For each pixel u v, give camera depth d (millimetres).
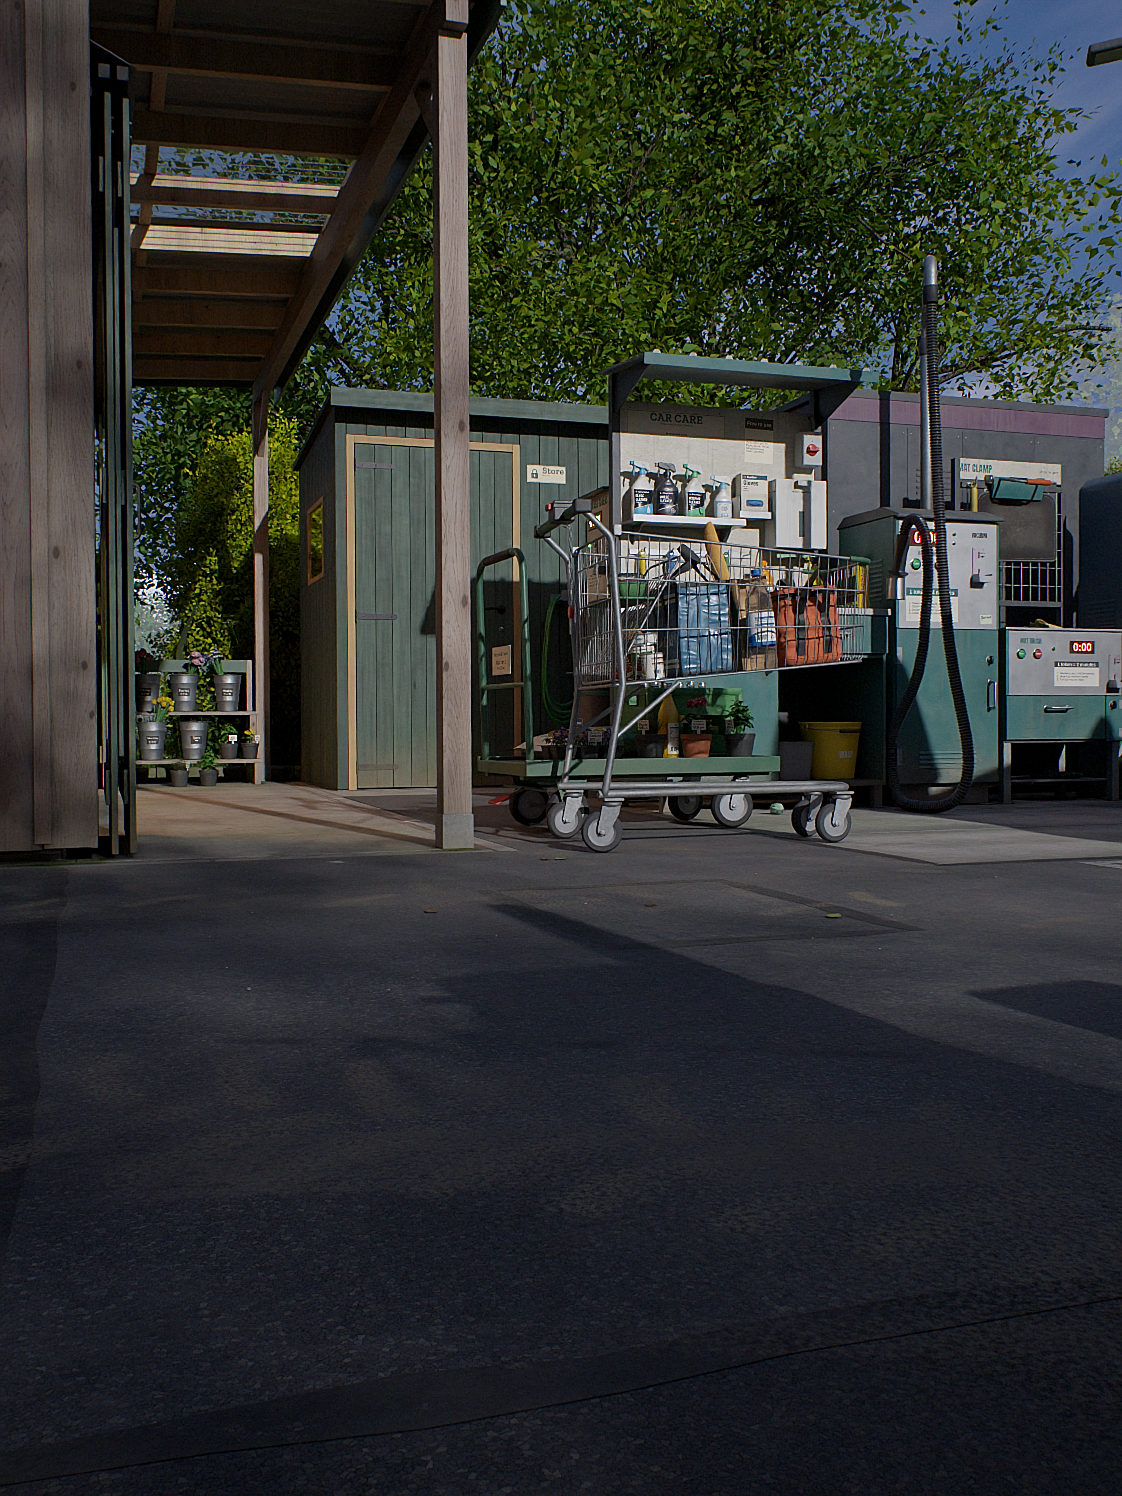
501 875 3519
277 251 6544
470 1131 1328
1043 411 7263
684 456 6407
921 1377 828
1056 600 6864
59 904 2997
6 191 3776
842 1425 772
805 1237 1053
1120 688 6517
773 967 2196
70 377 3835
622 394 6206
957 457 7096
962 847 4220
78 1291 960
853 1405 795
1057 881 3328
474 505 8056
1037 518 6800
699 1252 1024
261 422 8826
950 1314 914
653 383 13527
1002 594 7195
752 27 13873
